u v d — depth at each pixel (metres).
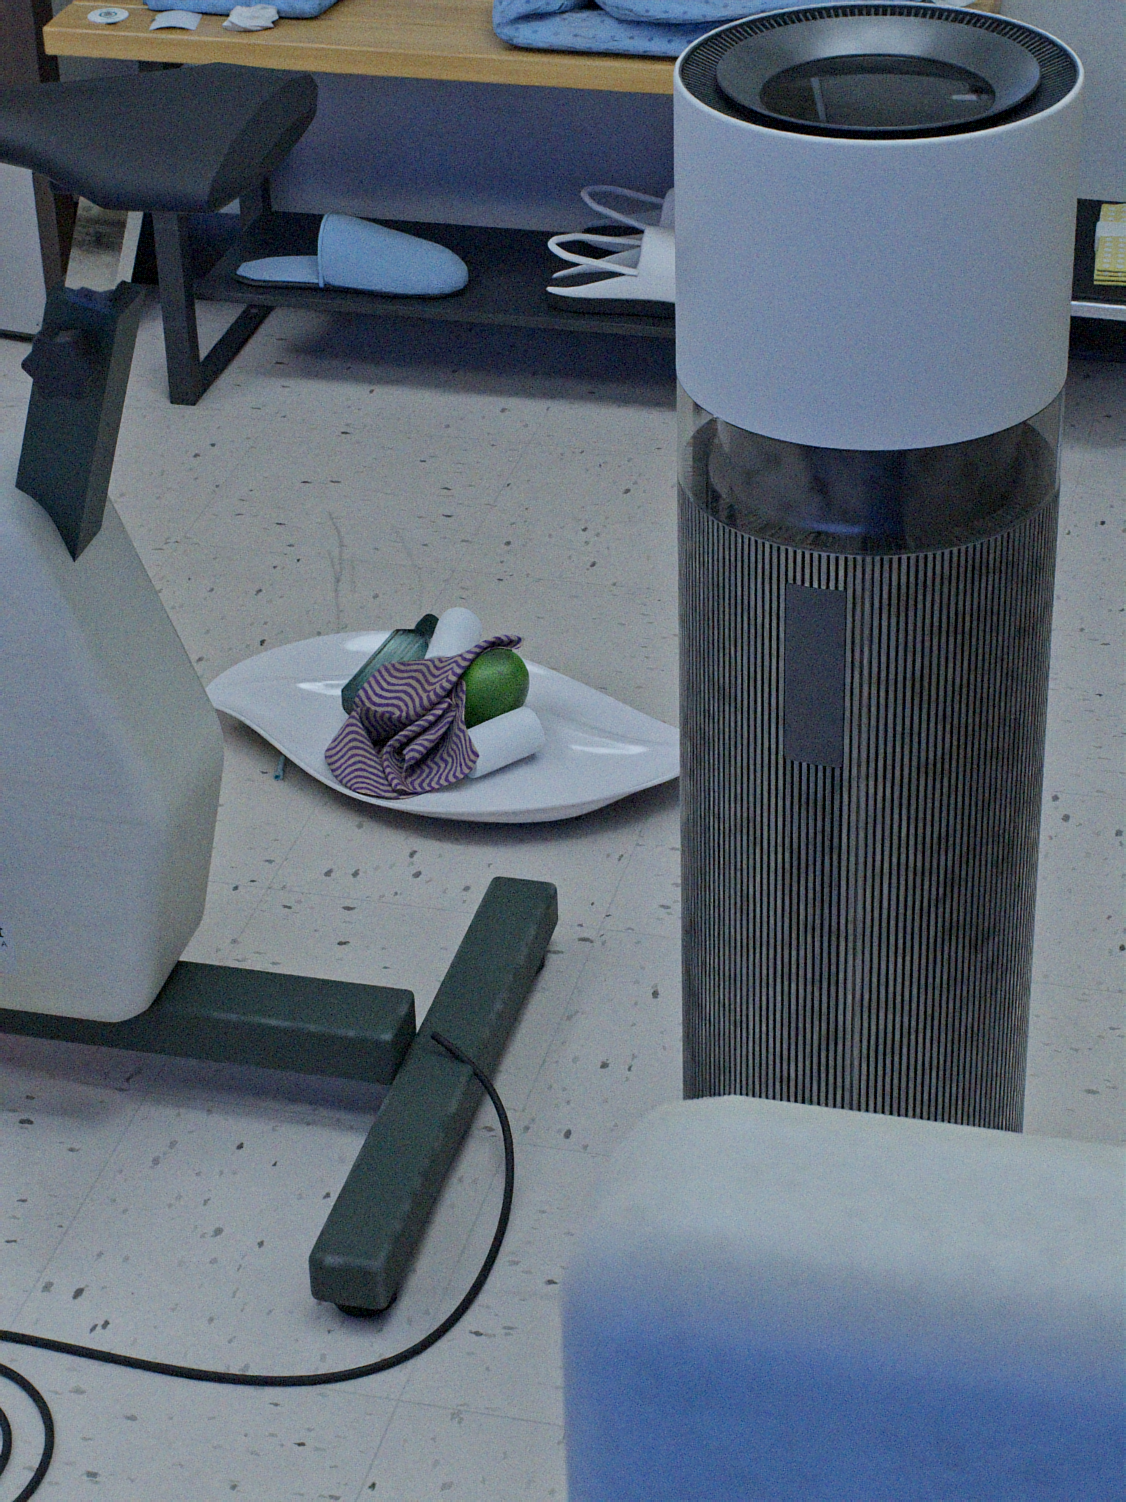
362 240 3.719
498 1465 2.309
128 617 2.480
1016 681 2.058
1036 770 2.125
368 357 3.902
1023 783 2.108
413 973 2.821
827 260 1.873
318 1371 2.396
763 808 2.084
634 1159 0.290
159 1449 2.331
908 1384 0.272
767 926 2.130
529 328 3.962
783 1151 0.287
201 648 3.313
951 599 1.989
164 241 3.697
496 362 3.881
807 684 2.020
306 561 3.467
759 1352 0.275
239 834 3.016
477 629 3.196
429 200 3.959
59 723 2.445
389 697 3.116
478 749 3.043
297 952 2.852
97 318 2.315
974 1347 0.271
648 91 3.444
